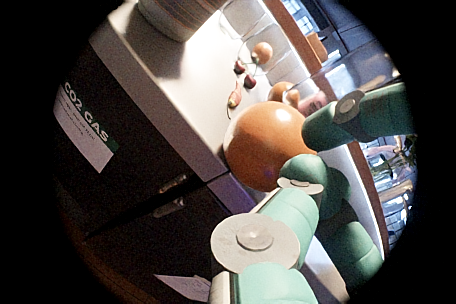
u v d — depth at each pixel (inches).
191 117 5.21
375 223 31.53
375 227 32.05
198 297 15.97
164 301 25.35
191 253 10.20
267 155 4.07
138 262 15.49
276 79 23.84
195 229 8.47
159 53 5.33
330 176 2.35
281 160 4.06
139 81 4.78
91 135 8.88
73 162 11.37
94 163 10.29
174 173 8.39
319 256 8.98
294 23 18.92
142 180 9.53
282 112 4.32
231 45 15.28
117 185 10.76
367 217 31.36
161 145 7.66
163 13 5.29
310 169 2.28
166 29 5.81
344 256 2.01
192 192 7.08
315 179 2.25
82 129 8.89
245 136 4.29
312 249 8.54
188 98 5.54
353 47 184.90
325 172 2.32
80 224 20.96
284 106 4.59
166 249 11.09
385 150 35.93
